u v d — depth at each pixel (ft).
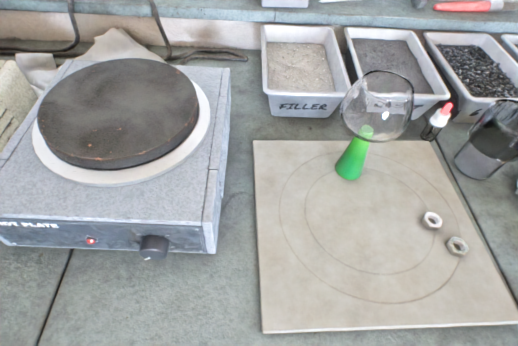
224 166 1.466
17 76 1.656
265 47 2.004
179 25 2.252
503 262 1.414
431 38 2.220
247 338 1.173
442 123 1.748
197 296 1.257
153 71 1.470
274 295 1.237
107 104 1.314
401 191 1.585
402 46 2.208
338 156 1.711
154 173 1.204
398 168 1.679
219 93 1.564
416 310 1.228
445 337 1.208
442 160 1.784
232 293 1.271
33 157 1.249
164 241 1.182
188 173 1.239
